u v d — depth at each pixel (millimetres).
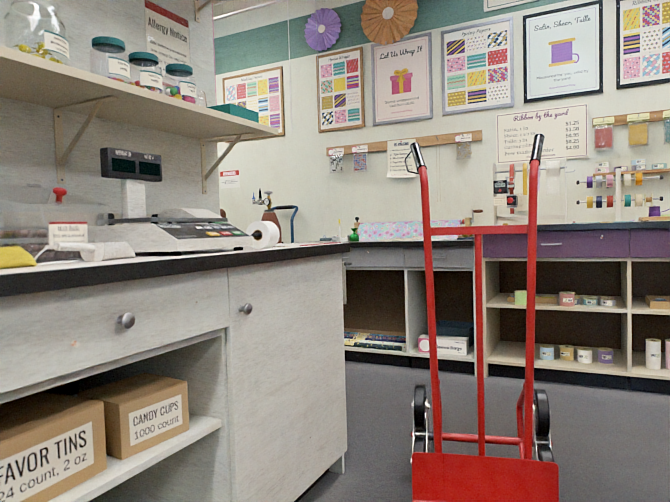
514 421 2282
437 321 3601
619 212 2881
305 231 4069
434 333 1610
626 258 2580
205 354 1262
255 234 1397
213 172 2016
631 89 2993
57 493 899
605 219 3093
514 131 3292
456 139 3438
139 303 982
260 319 1347
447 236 3322
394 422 2312
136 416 1064
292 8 4008
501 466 1576
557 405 2464
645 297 2814
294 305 1505
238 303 1262
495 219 3090
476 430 2195
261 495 1347
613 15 3013
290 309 1484
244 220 4339
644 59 2948
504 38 3291
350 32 3793
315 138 3979
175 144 1829
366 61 3747
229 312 1233
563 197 3193
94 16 1530
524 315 3329
